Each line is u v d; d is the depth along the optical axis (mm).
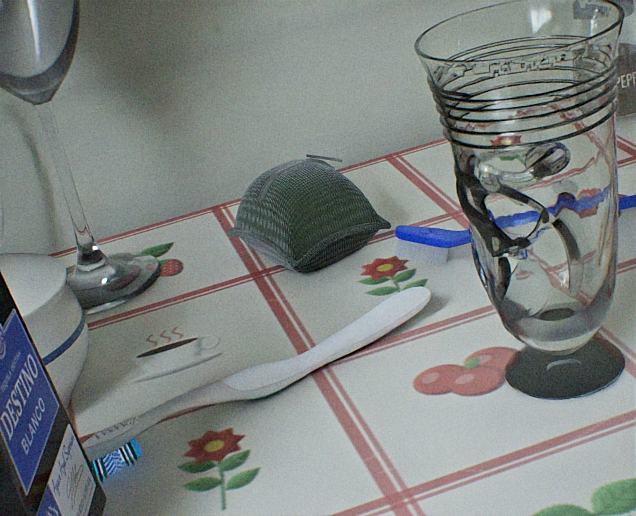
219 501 494
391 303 586
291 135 814
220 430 542
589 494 450
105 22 755
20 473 418
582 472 463
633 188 687
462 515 454
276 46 790
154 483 515
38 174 777
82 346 571
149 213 806
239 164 811
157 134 789
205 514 487
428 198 733
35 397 450
